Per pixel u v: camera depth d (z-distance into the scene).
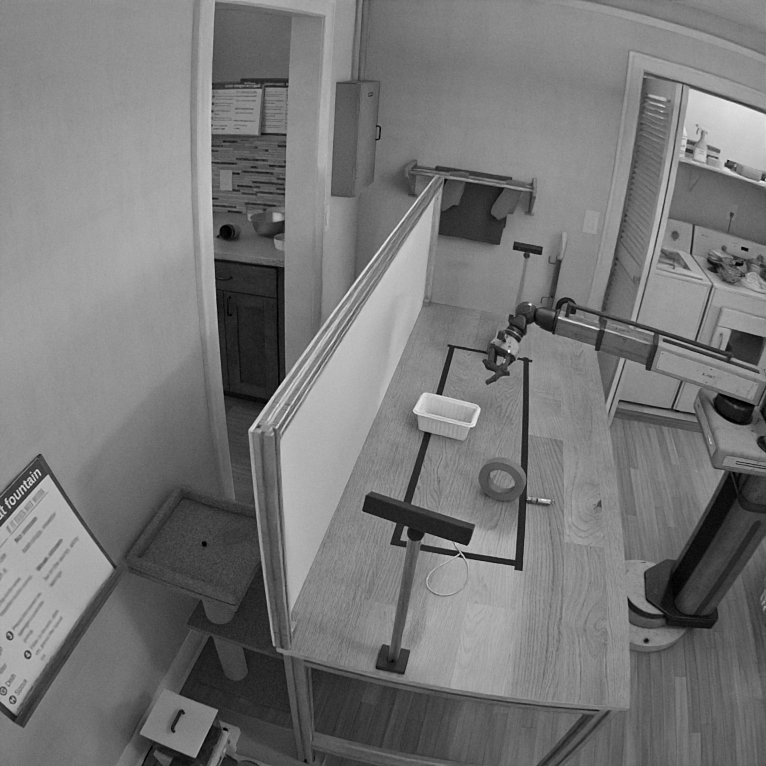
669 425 3.261
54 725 1.004
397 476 1.581
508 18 2.376
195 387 1.628
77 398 1.085
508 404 1.915
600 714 1.002
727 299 2.922
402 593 0.937
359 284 1.246
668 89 2.077
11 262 0.824
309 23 1.961
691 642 1.905
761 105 2.182
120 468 1.286
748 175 2.873
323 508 1.316
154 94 1.109
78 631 0.913
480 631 1.148
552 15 2.309
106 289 1.125
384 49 2.606
